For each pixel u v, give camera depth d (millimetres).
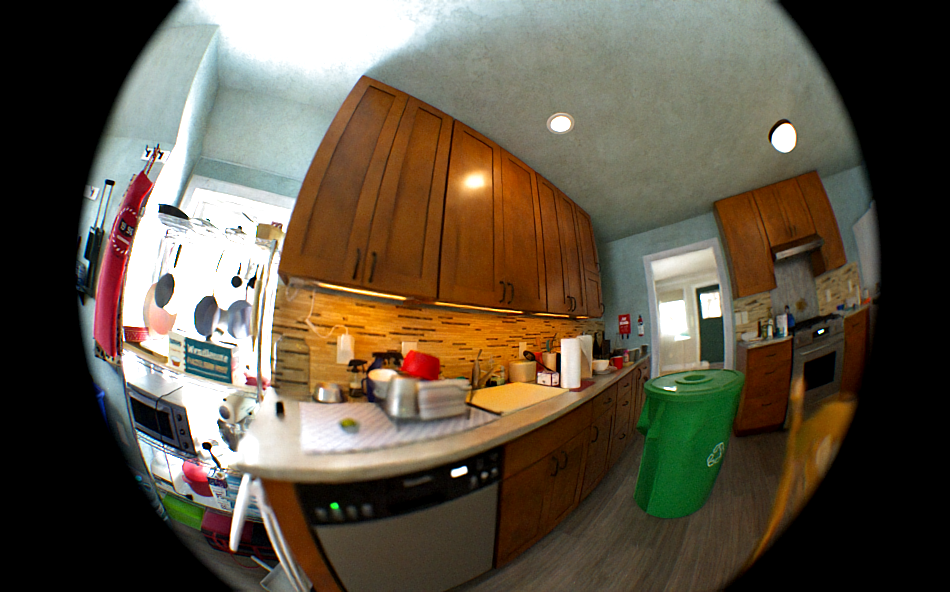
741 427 779
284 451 283
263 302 663
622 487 967
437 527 386
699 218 1945
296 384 713
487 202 1235
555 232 1666
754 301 1270
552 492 713
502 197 1322
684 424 680
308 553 145
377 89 889
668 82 706
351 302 968
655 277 4829
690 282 4377
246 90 619
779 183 848
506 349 1537
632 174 1564
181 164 445
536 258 1428
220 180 754
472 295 1032
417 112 1035
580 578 301
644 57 627
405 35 666
